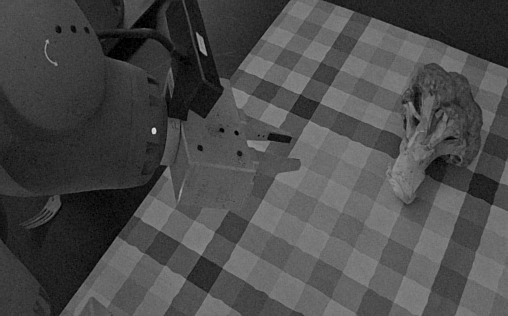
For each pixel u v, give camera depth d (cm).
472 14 125.8
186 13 61.6
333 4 130.7
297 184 101.3
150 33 56.3
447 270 89.6
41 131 51.9
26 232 98.9
